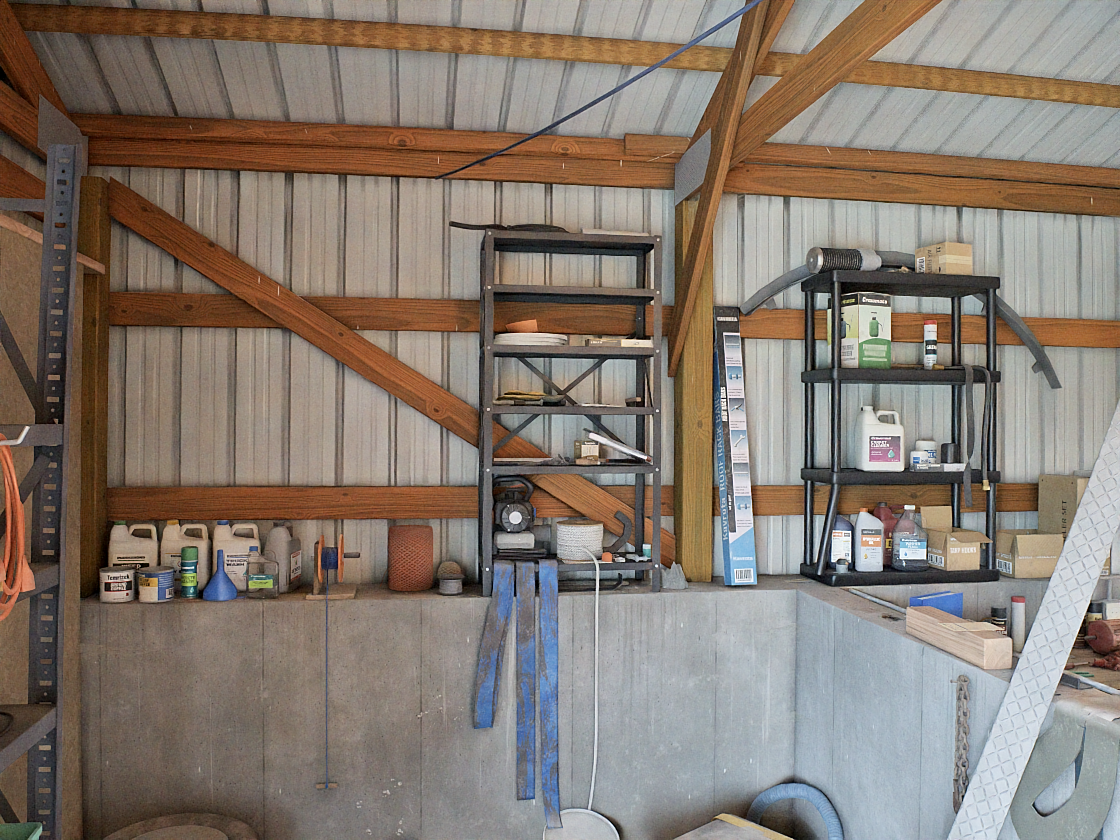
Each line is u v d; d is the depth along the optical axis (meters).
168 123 3.618
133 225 3.643
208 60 3.337
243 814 3.383
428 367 3.906
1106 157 4.190
